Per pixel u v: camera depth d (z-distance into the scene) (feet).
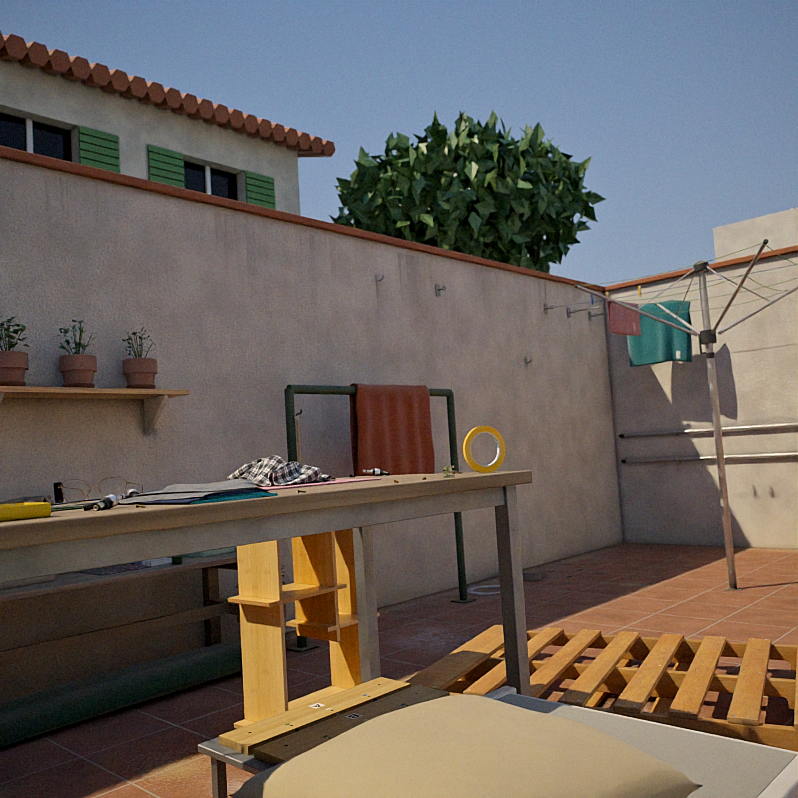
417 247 14.724
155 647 10.217
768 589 12.781
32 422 9.332
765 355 17.338
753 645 8.178
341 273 13.323
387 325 14.046
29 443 9.284
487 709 3.572
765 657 7.718
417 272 14.792
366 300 13.710
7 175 9.384
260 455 11.733
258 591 7.312
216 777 5.415
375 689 6.313
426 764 2.971
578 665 8.016
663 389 18.995
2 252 9.259
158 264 10.767
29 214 9.534
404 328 14.375
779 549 16.976
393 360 14.078
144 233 10.654
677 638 8.651
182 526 3.685
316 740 5.254
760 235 26.836
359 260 13.673
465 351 15.656
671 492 18.837
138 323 10.465
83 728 7.958
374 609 6.881
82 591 9.584
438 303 15.168
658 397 19.083
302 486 5.256
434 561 14.390
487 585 14.774
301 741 5.252
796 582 13.218
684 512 18.609
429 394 13.142
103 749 7.321
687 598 12.470
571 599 12.964
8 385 8.696
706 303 13.291
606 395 19.762
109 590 9.835
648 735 4.152
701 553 17.097
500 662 8.412
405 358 14.319
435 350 14.970
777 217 26.452
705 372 18.276
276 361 12.120
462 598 13.316
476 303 16.076
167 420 10.649
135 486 10.219
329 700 6.102
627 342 19.668
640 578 14.510
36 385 9.406
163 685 8.744
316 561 7.839
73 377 9.286
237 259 11.755
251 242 11.977
